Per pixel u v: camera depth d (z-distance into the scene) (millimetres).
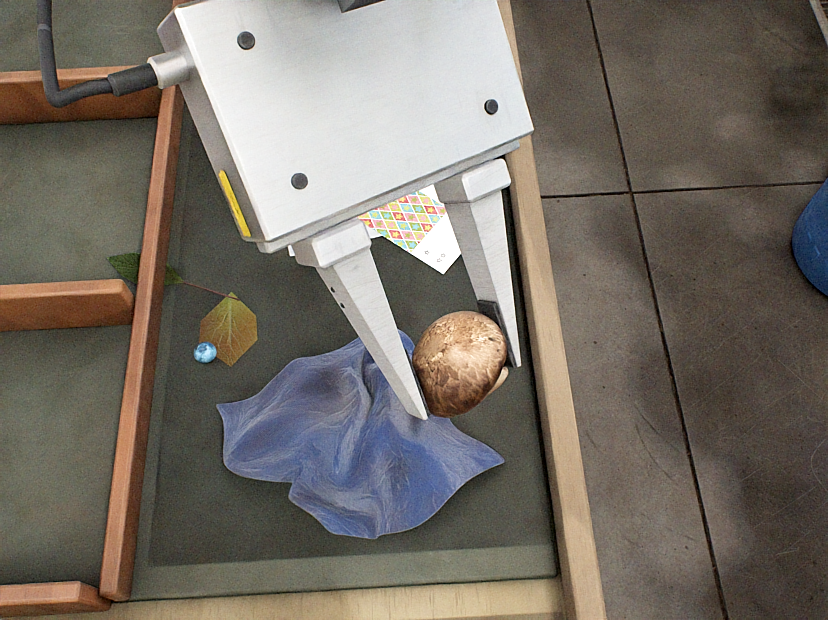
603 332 1549
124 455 504
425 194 627
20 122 667
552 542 502
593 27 1943
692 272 1608
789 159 1738
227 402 549
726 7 1960
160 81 267
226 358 564
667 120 1795
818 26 1924
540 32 1931
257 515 512
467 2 308
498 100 319
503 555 498
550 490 519
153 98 650
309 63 279
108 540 479
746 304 1571
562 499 487
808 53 1884
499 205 331
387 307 311
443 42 304
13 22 728
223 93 266
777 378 1496
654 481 1409
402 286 590
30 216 626
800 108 1805
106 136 663
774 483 1403
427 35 301
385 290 589
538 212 587
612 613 1307
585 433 1453
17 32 722
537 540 502
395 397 512
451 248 603
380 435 490
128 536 490
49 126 669
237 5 265
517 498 515
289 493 501
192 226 619
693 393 1485
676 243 1641
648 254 1629
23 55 708
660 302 1577
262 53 271
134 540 500
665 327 1551
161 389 555
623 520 1378
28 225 622
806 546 1352
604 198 1698
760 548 1351
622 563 1344
